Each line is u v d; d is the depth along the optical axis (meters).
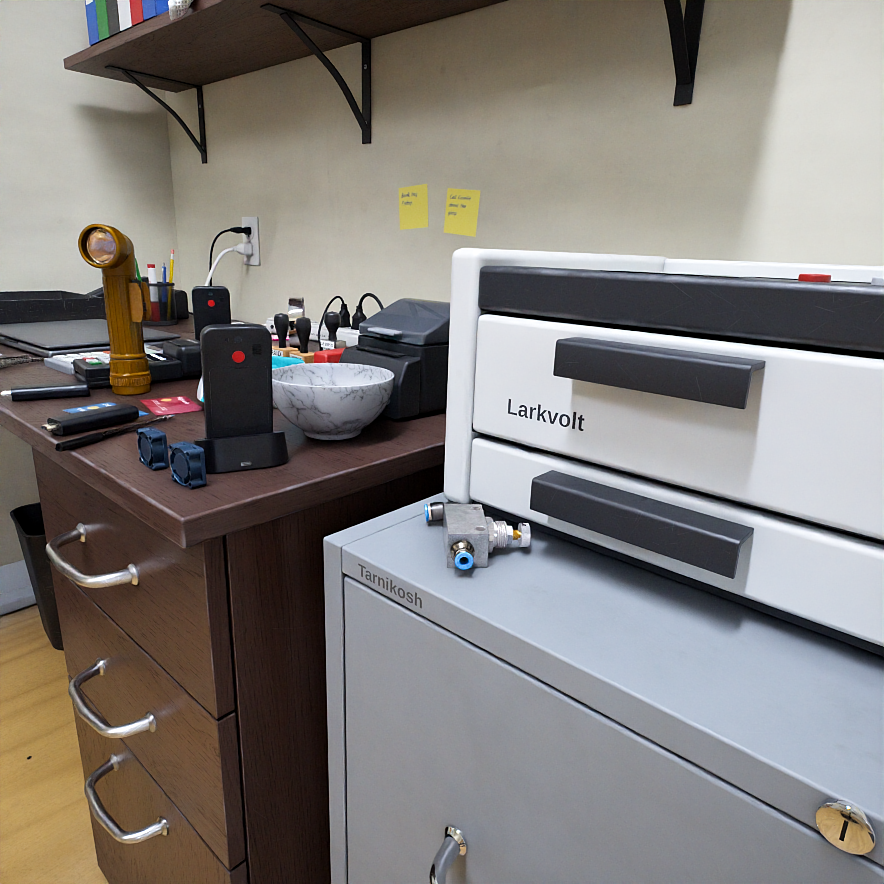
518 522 0.504
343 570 0.469
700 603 0.405
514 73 0.994
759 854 0.290
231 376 0.537
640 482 0.418
